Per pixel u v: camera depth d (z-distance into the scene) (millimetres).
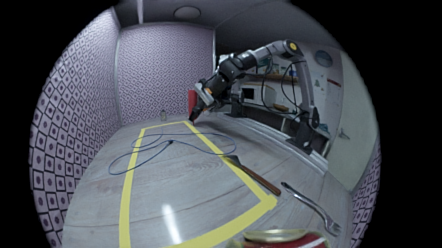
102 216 119
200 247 113
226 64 217
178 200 184
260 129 473
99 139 360
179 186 214
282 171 251
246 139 431
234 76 231
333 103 366
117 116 624
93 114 285
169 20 368
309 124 241
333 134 493
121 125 694
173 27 375
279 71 844
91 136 283
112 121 531
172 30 398
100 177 208
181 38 491
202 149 348
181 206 174
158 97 764
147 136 460
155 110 815
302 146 294
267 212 155
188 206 174
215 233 133
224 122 661
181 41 514
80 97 150
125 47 326
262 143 405
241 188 210
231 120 670
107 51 192
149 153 325
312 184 192
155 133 490
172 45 515
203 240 123
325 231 70
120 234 105
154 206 168
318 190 168
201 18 403
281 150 360
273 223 134
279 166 271
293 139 349
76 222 69
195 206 175
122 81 521
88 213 107
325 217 90
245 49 1073
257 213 156
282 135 418
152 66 575
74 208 92
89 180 188
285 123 907
